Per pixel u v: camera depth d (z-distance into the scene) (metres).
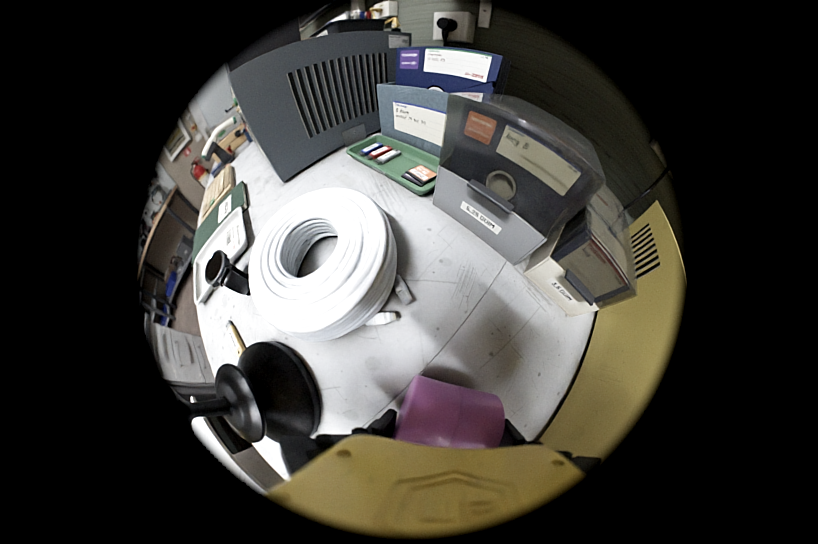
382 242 0.130
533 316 0.163
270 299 0.111
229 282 0.125
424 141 0.249
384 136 0.284
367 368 0.142
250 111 0.109
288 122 0.176
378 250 0.131
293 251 0.162
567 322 0.157
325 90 0.175
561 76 0.092
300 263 0.179
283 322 0.106
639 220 0.107
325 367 0.140
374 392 0.132
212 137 0.226
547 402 0.117
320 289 0.118
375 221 0.142
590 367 0.108
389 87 0.191
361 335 0.156
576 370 0.129
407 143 0.278
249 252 0.194
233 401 0.056
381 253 0.126
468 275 0.184
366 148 0.278
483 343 0.153
